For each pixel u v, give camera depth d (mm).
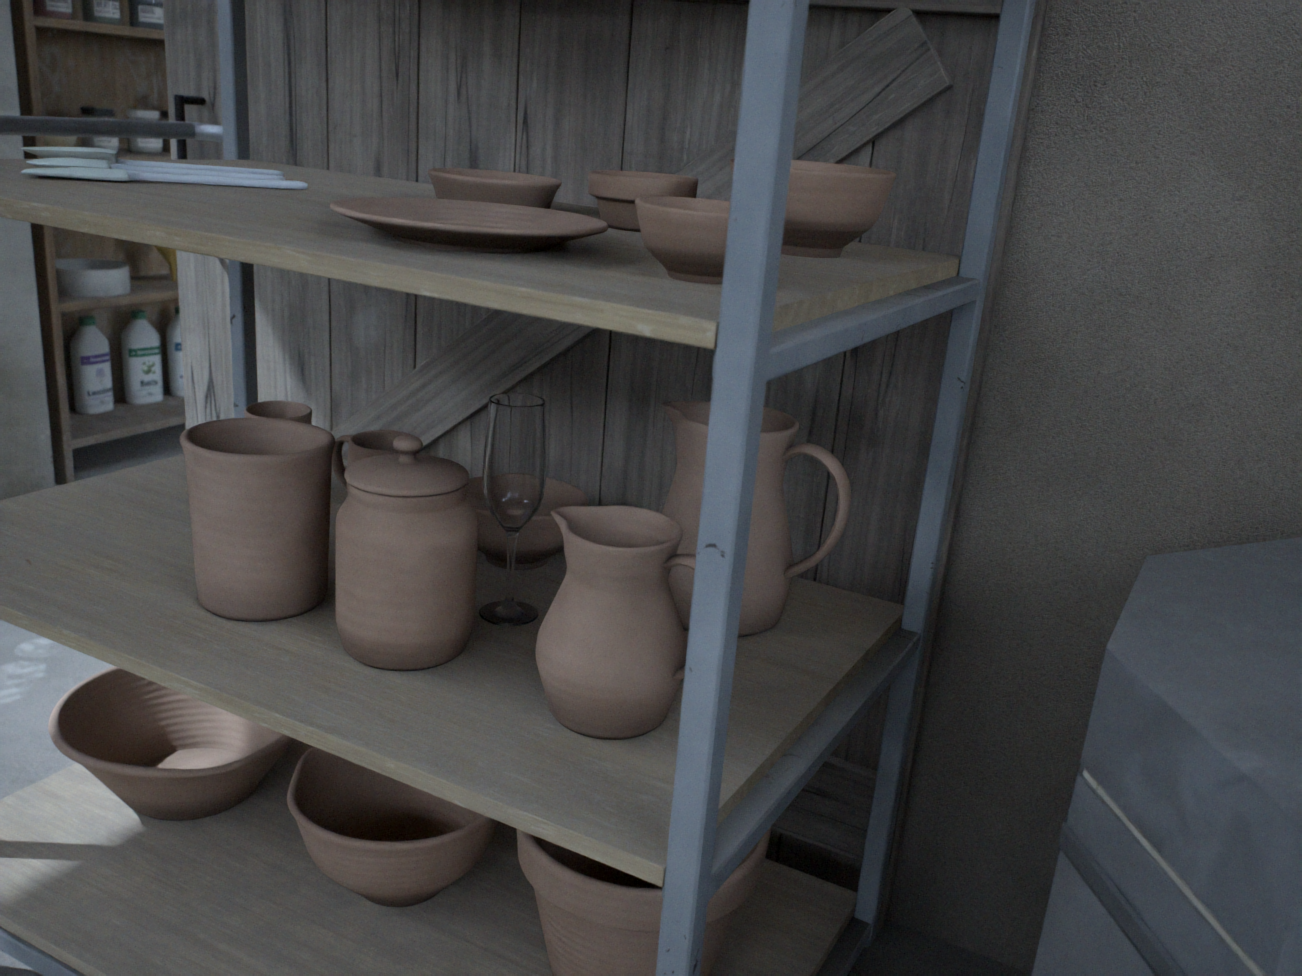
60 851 1343
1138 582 846
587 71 1476
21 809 1411
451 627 1031
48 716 1960
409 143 1629
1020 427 1389
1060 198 1304
